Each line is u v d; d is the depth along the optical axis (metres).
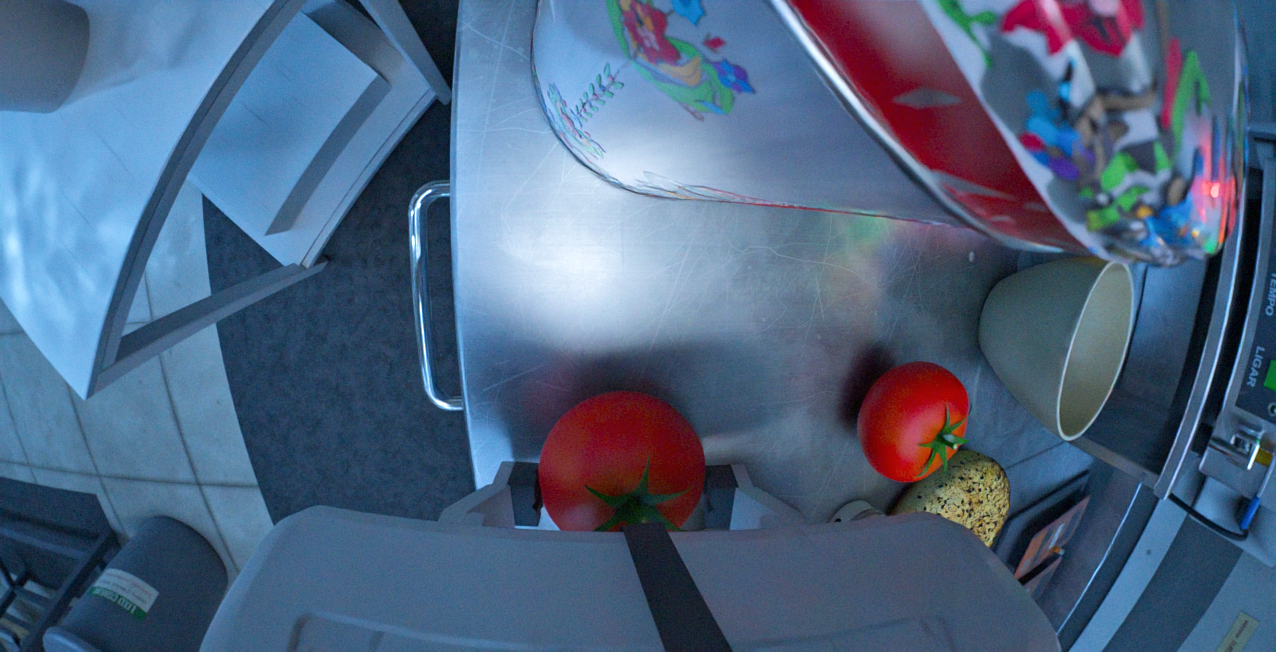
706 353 0.185
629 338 0.173
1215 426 0.166
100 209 0.182
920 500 0.237
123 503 0.742
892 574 0.098
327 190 0.673
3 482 0.492
